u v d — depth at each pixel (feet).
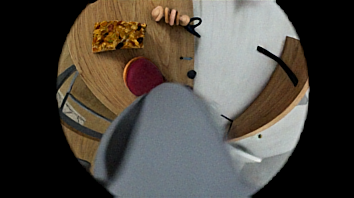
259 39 0.466
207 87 1.631
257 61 0.650
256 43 0.530
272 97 0.456
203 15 0.735
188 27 0.710
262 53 0.536
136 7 0.277
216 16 0.647
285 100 0.219
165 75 0.916
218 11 0.576
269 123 0.368
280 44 0.241
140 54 0.547
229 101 1.420
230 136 1.208
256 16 0.295
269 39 0.351
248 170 1.476
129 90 0.547
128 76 0.447
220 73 1.210
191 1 0.576
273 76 0.505
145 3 0.300
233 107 1.426
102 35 0.182
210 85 1.537
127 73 0.445
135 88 0.511
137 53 0.520
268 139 0.899
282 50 0.253
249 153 1.981
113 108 0.494
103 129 2.123
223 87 1.337
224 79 1.222
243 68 0.868
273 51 0.386
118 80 0.473
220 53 0.993
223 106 1.630
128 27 0.282
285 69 0.240
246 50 0.691
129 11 0.263
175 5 0.494
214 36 0.877
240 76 0.973
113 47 0.277
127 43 0.335
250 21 0.405
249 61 0.743
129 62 0.454
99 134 0.395
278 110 0.289
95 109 1.712
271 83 0.538
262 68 0.636
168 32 0.650
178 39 0.806
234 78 1.071
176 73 1.078
